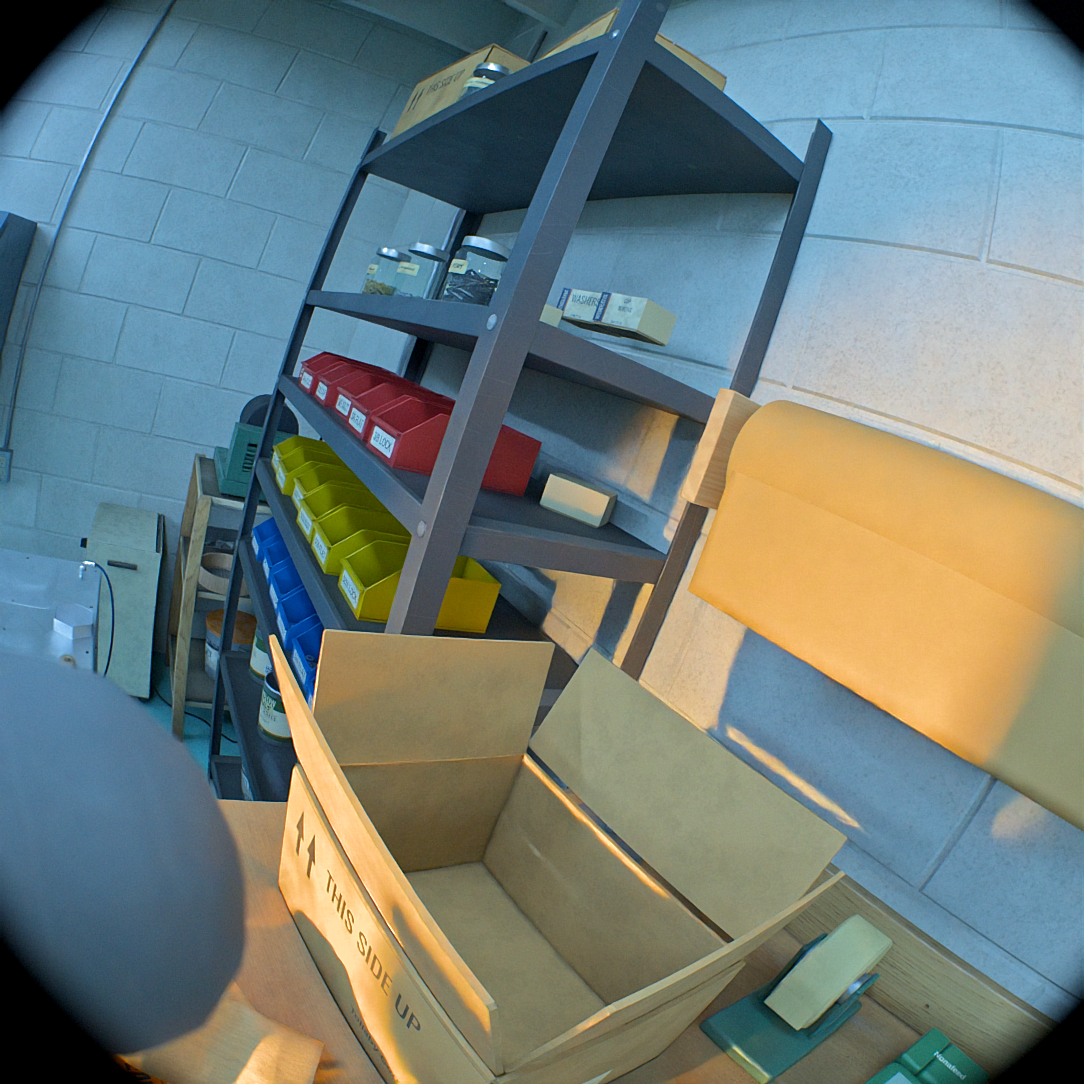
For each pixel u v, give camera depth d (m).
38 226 1.271
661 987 0.188
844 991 0.365
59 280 1.397
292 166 1.711
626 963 0.394
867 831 0.535
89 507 1.717
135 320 1.616
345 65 1.636
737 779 0.390
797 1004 0.364
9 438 1.457
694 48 0.920
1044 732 0.301
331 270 1.937
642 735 0.450
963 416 0.533
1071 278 0.433
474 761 0.482
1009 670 0.330
